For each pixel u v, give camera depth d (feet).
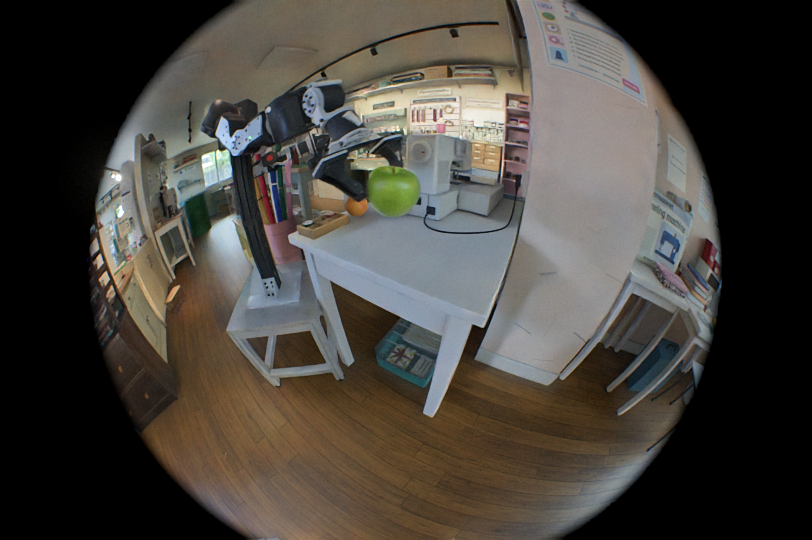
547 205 1.704
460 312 1.086
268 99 7.788
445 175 2.048
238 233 5.994
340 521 0.824
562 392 2.350
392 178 0.831
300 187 4.990
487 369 3.082
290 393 2.569
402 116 8.944
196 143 8.699
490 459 1.695
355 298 4.731
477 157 7.616
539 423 2.000
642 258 1.480
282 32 2.031
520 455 1.622
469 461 1.731
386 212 0.945
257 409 2.137
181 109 2.631
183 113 3.084
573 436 1.543
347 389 2.802
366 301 4.651
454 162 2.397
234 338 1.865
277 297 2.330
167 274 4.449
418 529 0.797
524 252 2.089
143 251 2.363
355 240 1.768
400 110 9.083
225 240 8.131
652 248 1.293
